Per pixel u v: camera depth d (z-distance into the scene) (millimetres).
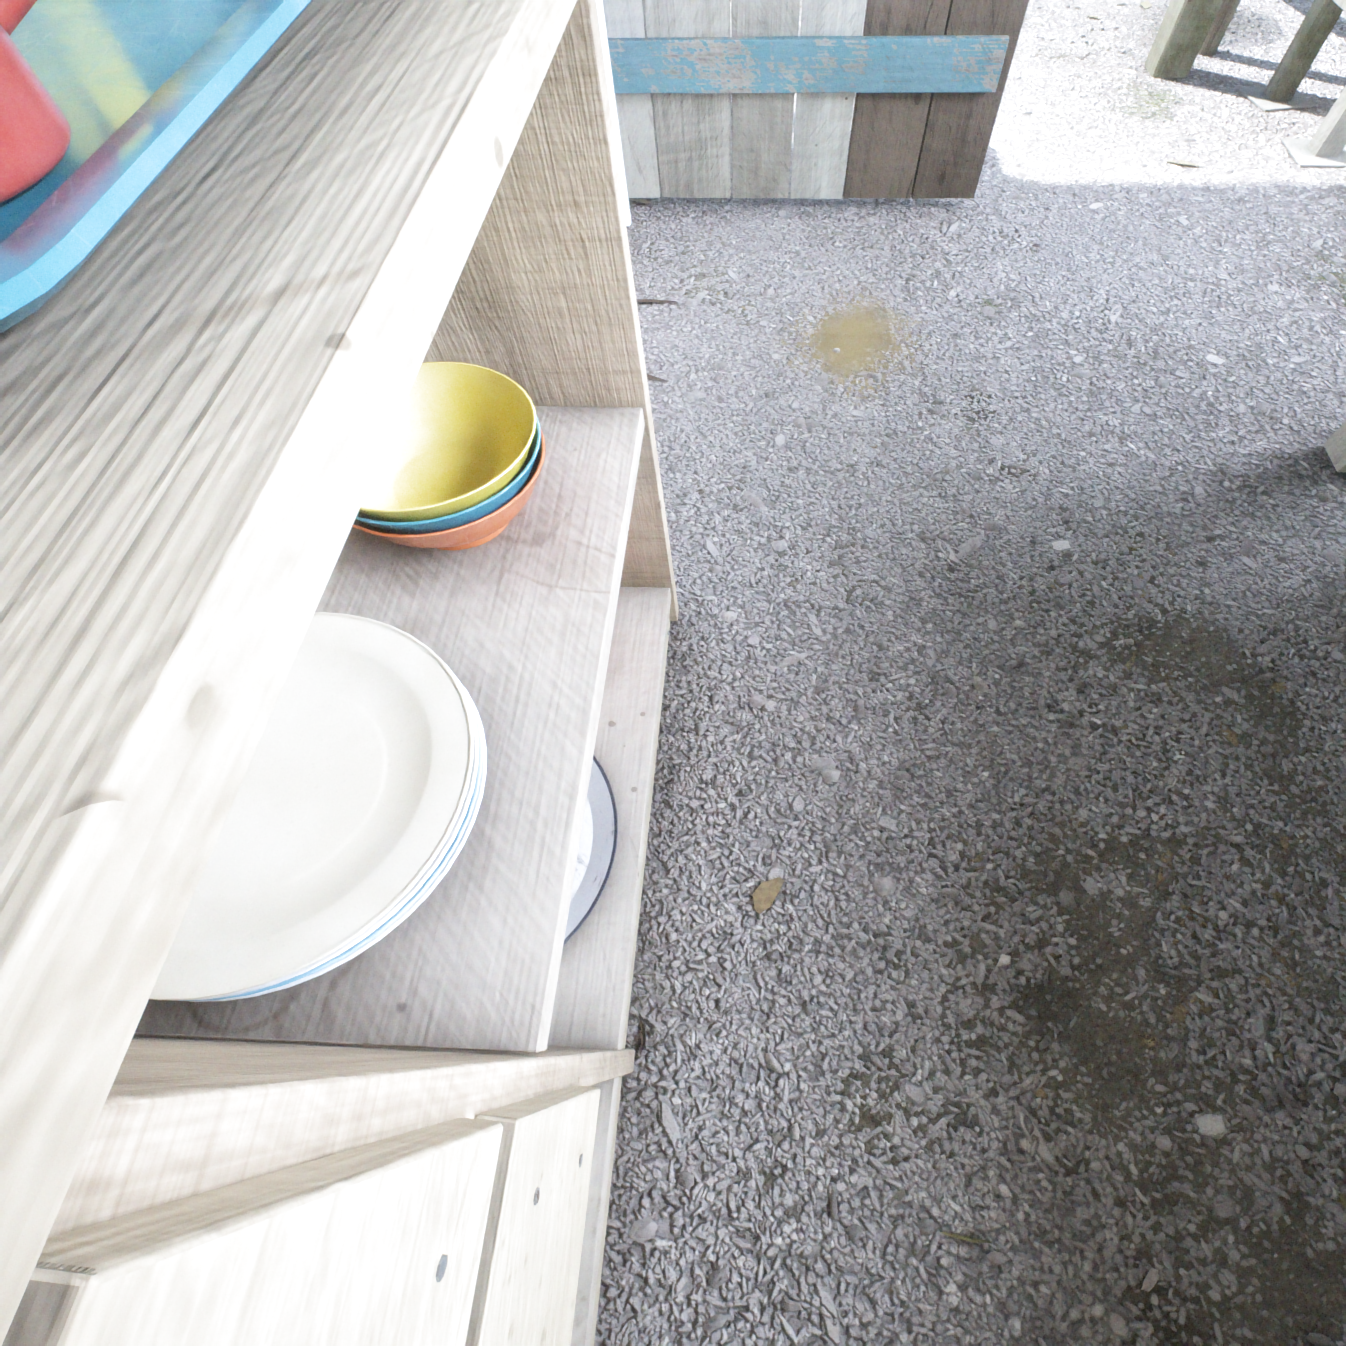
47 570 118
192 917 385
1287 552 1035
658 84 1351
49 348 150
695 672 946
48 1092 91
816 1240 636
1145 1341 597
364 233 172
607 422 640
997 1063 705
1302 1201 644
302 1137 169
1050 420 1190
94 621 112
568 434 633
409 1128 224
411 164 190
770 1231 640
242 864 404
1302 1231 633
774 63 1314
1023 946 761
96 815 96
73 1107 94
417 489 544
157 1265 104
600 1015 654
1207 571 1019
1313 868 798
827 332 1324
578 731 480
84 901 94
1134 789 851
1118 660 945
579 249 524
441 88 215
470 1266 230
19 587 116
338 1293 153
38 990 89
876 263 1443
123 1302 99
